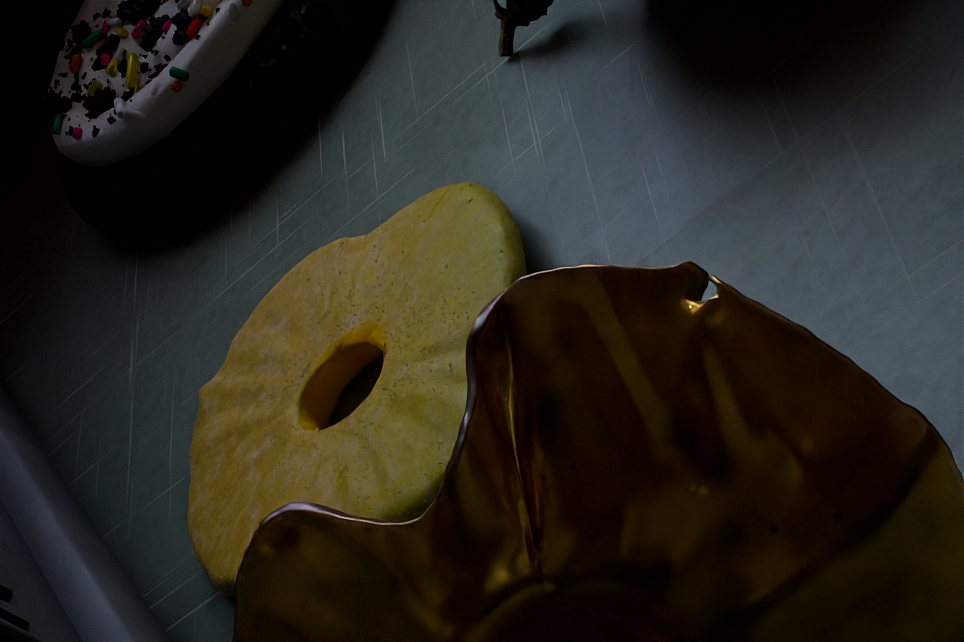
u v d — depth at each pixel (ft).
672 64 0.950
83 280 1.367
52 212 1.491
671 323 0.565
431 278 0.952
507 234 0.926
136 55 1.284
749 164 0.857
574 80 1.012
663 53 0.961
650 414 0.565
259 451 0.987
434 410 0.892
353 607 0.607
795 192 0.822
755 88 0.886
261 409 1.010
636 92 0.960
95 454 1.194
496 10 1.049
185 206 1.253
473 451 0.576
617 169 0.934
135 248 1.328
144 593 1.051
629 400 0.570
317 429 0.962
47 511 1.011
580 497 0.572
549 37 1.057
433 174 1.069
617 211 0.914
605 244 0.907
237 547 0.956
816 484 0.535
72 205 1.353
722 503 0.551
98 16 1.392
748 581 0.546
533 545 0.581
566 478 0.575
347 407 1.000
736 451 0.549
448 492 0.573
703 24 0.949
